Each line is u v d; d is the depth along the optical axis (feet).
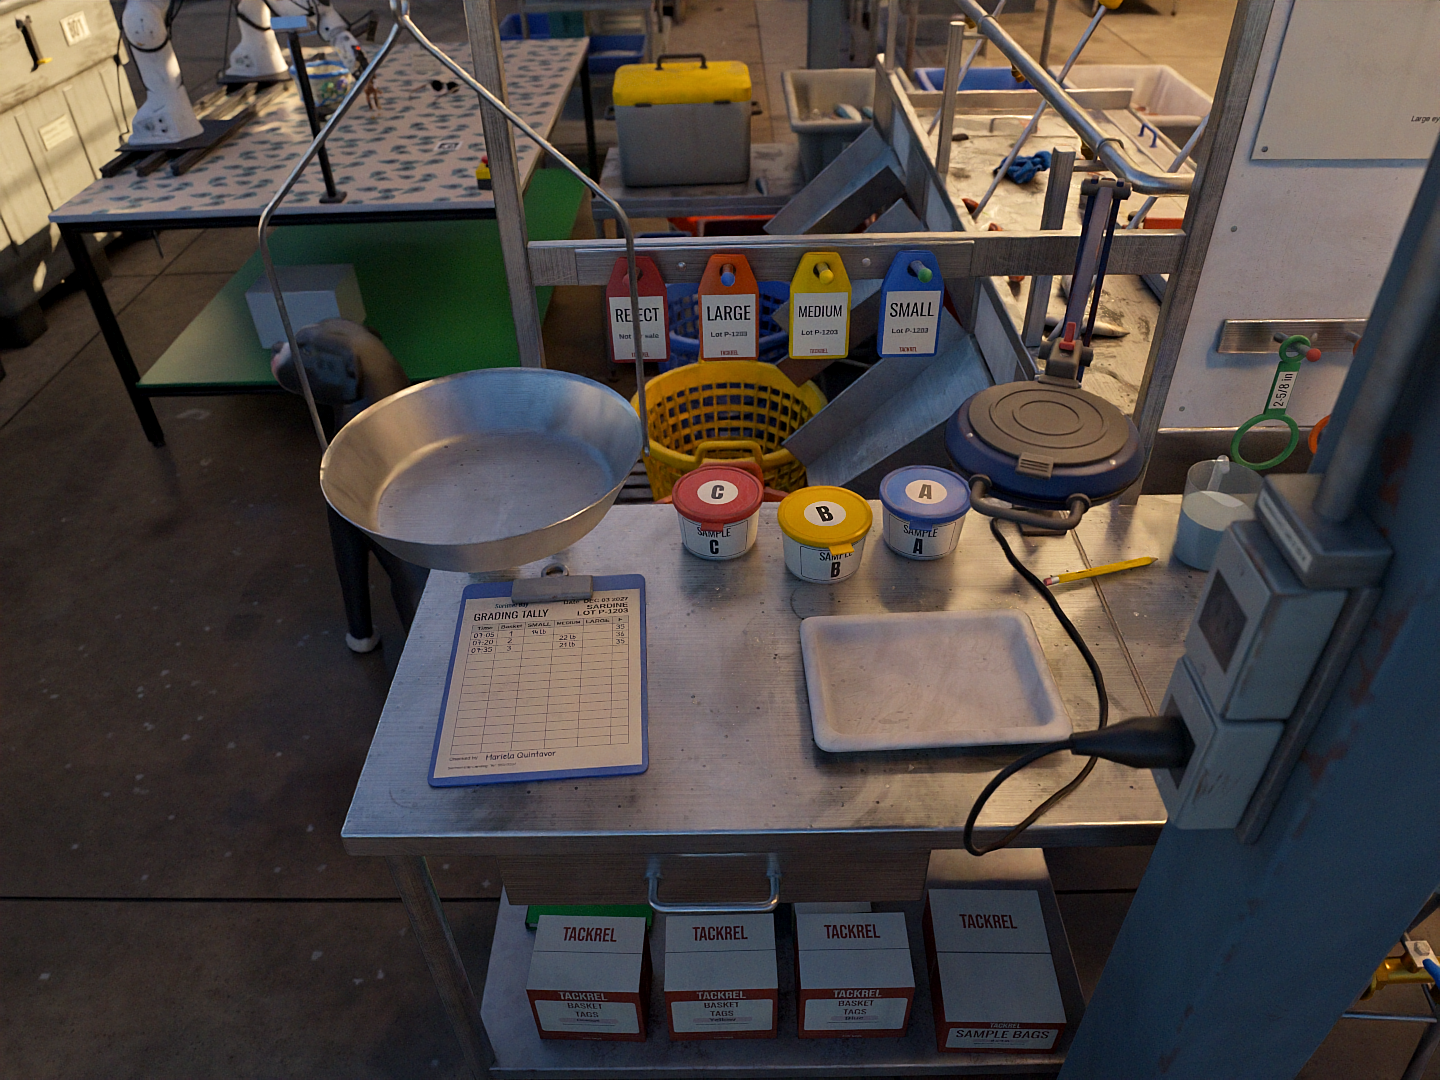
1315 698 2.116
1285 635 2.036
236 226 9.088
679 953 4.484
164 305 13.339
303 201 9.029
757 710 3.674
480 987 5.882
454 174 9.474
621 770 3.459
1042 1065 4.516
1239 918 2.524
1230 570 2.136
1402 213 3.755
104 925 6.232
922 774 3.430
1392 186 3.692
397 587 7.552
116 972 5.985
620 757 3.497
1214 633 2.211
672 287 9.366
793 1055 4.569
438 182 9.311
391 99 11.616
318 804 6.936
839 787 3.397
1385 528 1.925
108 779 7.137
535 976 4.413
